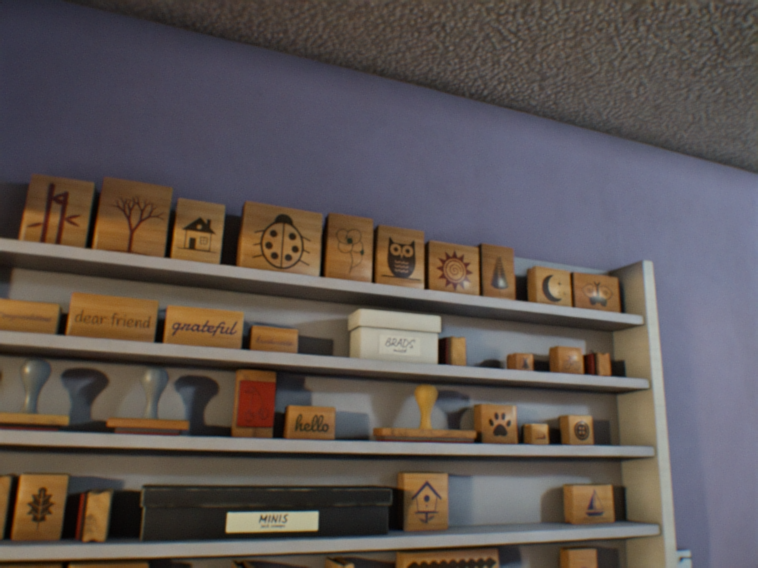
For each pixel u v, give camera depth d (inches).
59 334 23.50
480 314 29.87
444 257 28.96
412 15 27.39
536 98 33.80
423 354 26.78
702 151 39.20
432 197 31.63
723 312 37.68
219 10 27.35
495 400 29.91
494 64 30.83
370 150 30.91
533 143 35.03
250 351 23.66
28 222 22.88
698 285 37.39
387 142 31.39
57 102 25.76
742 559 33.83
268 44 29.73
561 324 31.88
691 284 37.18
